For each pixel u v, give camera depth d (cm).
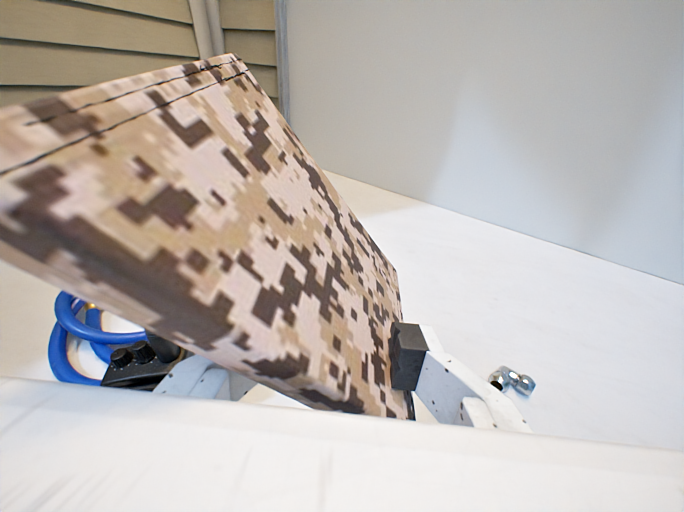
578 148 59.6
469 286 52.6
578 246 68.2
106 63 86.6
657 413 34.6
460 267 57.8
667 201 55.6
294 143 9.6
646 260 61.9
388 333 10.3
